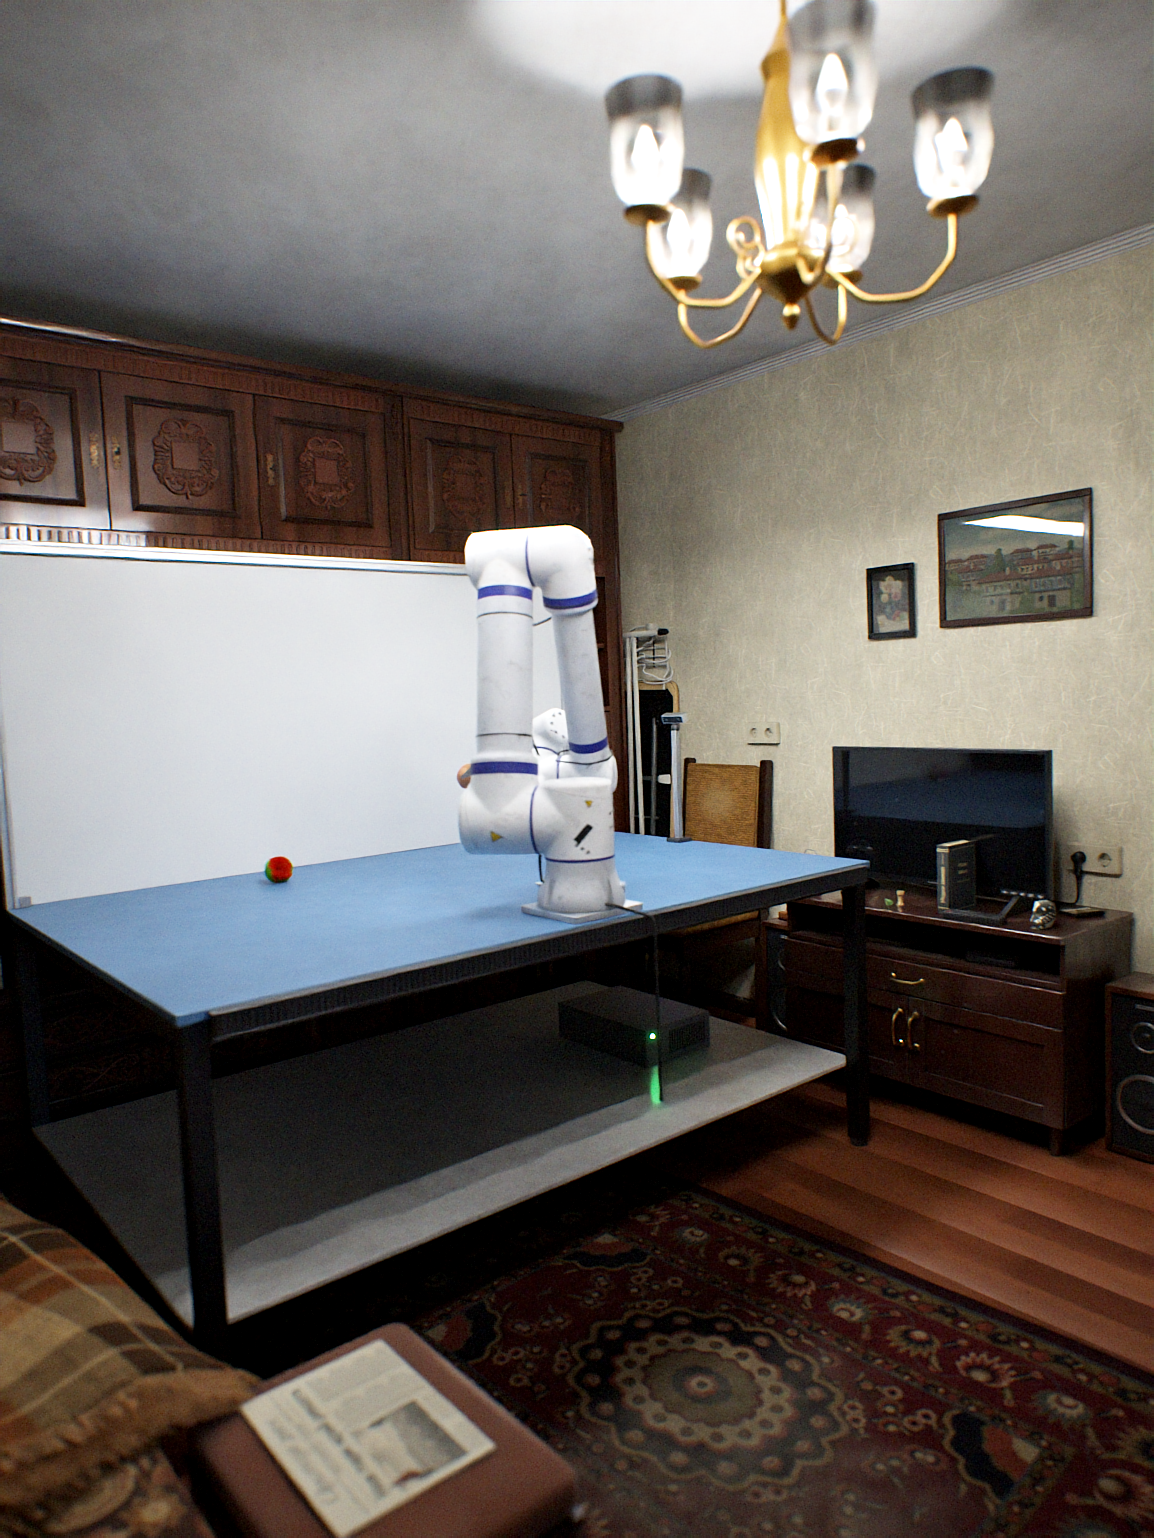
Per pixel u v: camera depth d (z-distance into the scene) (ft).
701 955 14.215
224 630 10.007
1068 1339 6.688
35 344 9.389
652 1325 7.014
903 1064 10.245
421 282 9.759
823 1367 6.513
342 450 11.273
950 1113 10.293
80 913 8.550
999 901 10.388
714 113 7.086
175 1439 6.148
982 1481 5.538
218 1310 5.825
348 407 11.325
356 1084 9.611
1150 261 9.220
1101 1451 5.717
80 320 10.357
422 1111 8.919
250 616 10.164
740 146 7.534
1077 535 9.852
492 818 7.666
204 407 10.343
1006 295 10.240
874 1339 6.768
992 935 10.804
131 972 6.555
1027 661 10.369
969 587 10.736
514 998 12.741
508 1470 4.121
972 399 10.595
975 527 10.630
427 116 6.980
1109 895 9.932
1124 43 6.485
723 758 13.616
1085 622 9.903
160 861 9.699
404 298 10.132
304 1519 3.926
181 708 9.775
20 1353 4.444
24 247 8.689
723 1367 6.552
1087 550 9.762
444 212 8.371
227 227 8.477
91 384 9.693
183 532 10.267
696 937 12.264
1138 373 9.369
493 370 12.488
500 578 7.866
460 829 7.732
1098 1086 9.448
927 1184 8.869
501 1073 9.740
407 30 6.074
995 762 9.909
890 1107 10.496
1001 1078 9.481
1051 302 9.911
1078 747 10.047
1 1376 4.317
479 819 7.688
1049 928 9.207
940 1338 6.751
